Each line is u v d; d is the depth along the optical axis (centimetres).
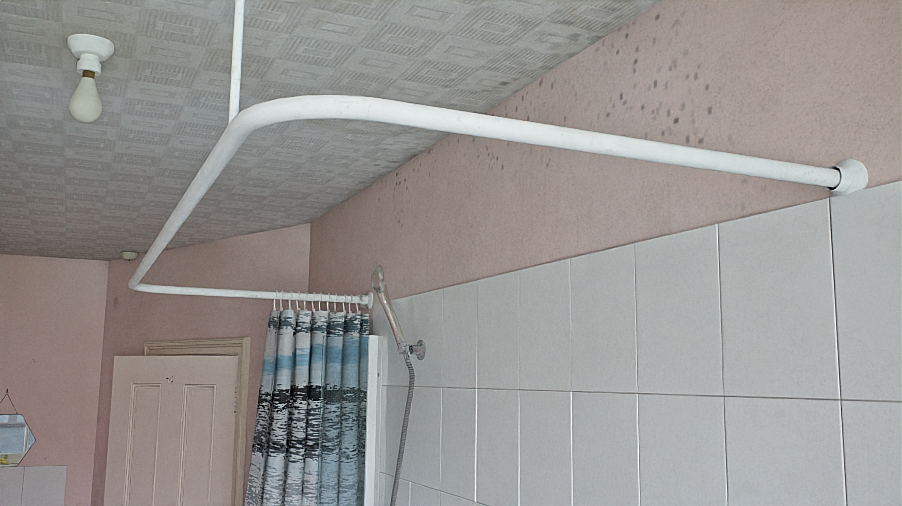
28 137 229.4
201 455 376.8
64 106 202.6
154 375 393.8
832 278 105.3
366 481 251.2
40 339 453.4
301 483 249.4
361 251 284.6
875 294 99.4
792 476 108.7
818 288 107.1
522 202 183.0
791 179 100.5
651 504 134.1
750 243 118.6
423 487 218.9
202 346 392.2
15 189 293.8
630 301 143.3
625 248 145.7
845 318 103.0
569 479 156.2
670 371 132.3
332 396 257.0
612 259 148.9
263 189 289.5
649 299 138.4
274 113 79.0
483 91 188.8
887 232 98.6
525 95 185.3
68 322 460.2
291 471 249.0
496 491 181.9
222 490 367.5
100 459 451.4
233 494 362.0
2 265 450.5
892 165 99.7
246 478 359.5
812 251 108.5
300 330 255.6
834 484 102.7
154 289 242.7
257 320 368.1
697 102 132.6
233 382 373.4
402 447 221.2
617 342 145.8
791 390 109.8
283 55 169.1
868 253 100.7
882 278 98.7
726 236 123.1
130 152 243.6
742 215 121.7
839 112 107.3
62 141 232.9
